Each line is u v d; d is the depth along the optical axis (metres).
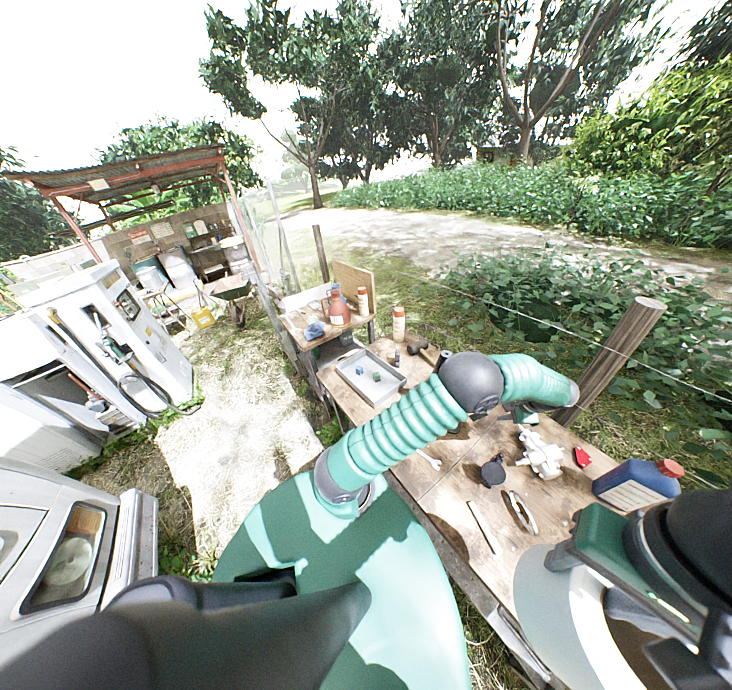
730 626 0.096
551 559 0.219
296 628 0.081
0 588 0.458
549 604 0.209
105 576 0.645
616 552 0.143
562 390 0.353
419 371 1.037
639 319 0.513
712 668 0.089
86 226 4.451
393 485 1.144
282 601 0.099
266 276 4.149
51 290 1.124
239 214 4.207
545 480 0.607
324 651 0.094
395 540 0.401
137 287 4.359
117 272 1.719
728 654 0.092
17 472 0.557
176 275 4.557
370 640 0.290
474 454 0.705
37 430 1.296
